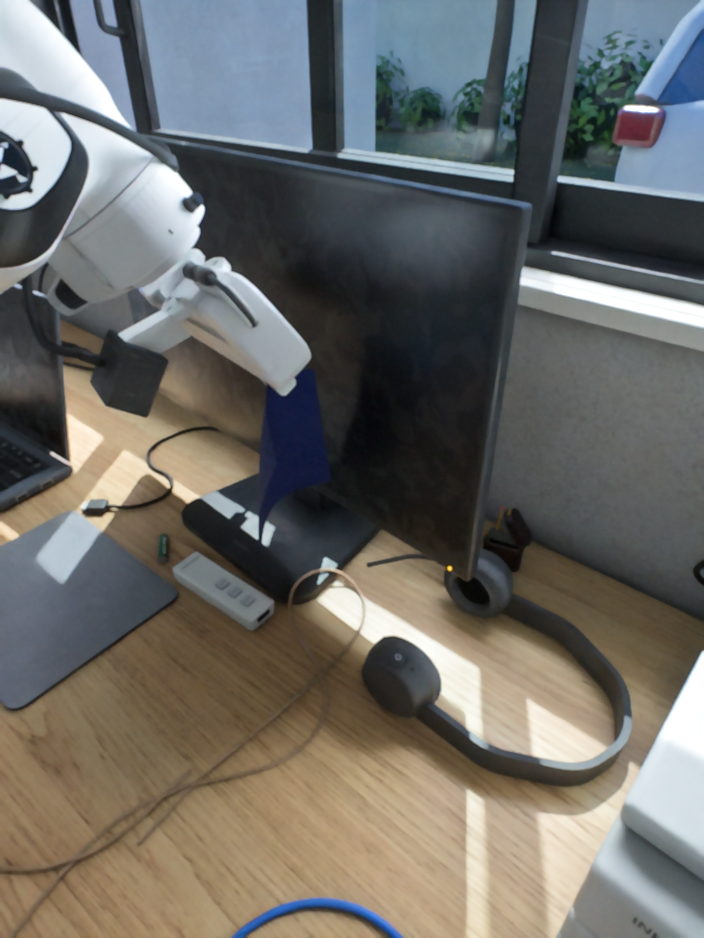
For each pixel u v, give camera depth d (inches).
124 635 24.94
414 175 27.19
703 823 12.67
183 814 19.35
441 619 25.61
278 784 20.09
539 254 24.75
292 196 19.71
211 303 15.49
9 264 12.71
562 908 17.22
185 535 29.95
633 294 22.58
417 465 21.03
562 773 19.45
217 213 22.83
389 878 17.86
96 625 25.28
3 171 12.08
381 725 21.76
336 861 18.23
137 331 17.71
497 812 19.33
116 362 17.00
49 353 31.27
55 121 13.11
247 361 16.55
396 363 19.65
